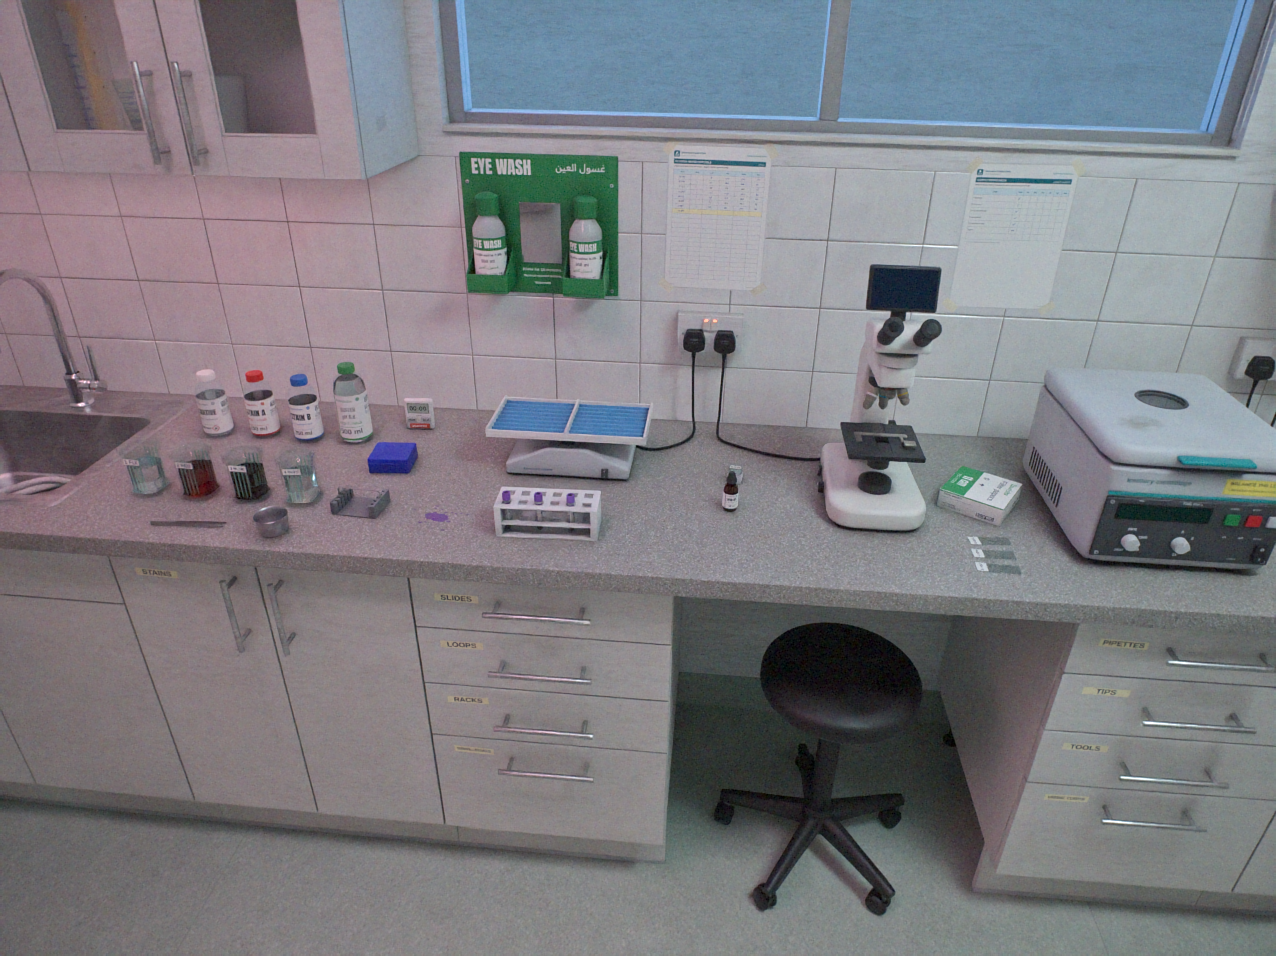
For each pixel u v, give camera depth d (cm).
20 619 171.1
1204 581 147.1
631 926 184.7
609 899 190.3
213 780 189.6
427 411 193.2
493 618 153.5
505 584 155.0
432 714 172.9
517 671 165.0
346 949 178.9
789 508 166.9
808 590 144.6
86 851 198.3
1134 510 143.4
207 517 160.6
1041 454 169.6
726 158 172.9
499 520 154.6
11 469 208.2
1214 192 167.3
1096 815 169.3
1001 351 187.0
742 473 176.1
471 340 197.7
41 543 155.6
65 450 205.1
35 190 189.7
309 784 187.0
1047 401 168.1
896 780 221.2
